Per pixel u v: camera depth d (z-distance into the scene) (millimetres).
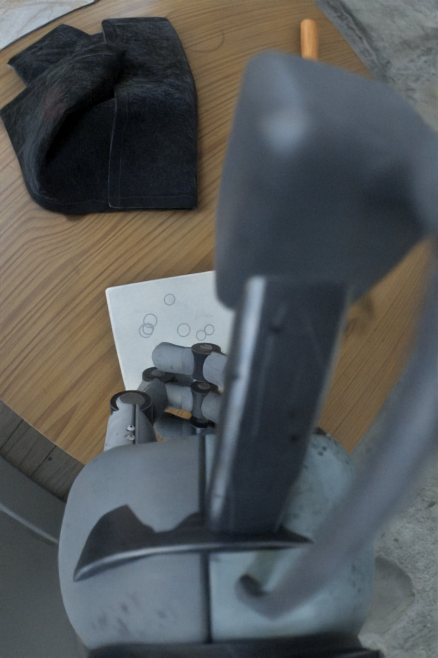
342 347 331
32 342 194
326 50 278
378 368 368
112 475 55
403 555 360
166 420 140
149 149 203
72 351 208
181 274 240
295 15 252
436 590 273
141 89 182
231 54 228
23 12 127
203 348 128
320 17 269
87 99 155
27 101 151
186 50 208
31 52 141
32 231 184
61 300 201
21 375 192
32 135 153
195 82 219
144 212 220
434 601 261
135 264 223
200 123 228
